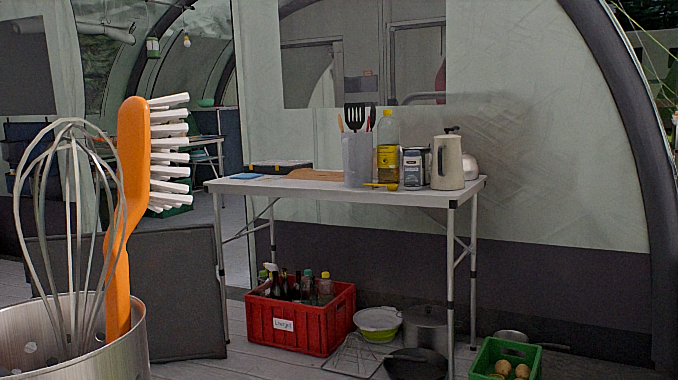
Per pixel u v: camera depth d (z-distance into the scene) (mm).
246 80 2597
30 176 3409
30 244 1999
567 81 1932
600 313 2014
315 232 2562
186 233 2051
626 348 1996
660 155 1804
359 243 2454
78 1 4243
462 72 2100
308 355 2156
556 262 2054
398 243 2364
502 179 2096
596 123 1911
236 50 2577
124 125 364
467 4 2048
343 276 2529
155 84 5731
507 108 2042
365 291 2479
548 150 2000
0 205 3760
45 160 3335
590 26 1827
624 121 1850
